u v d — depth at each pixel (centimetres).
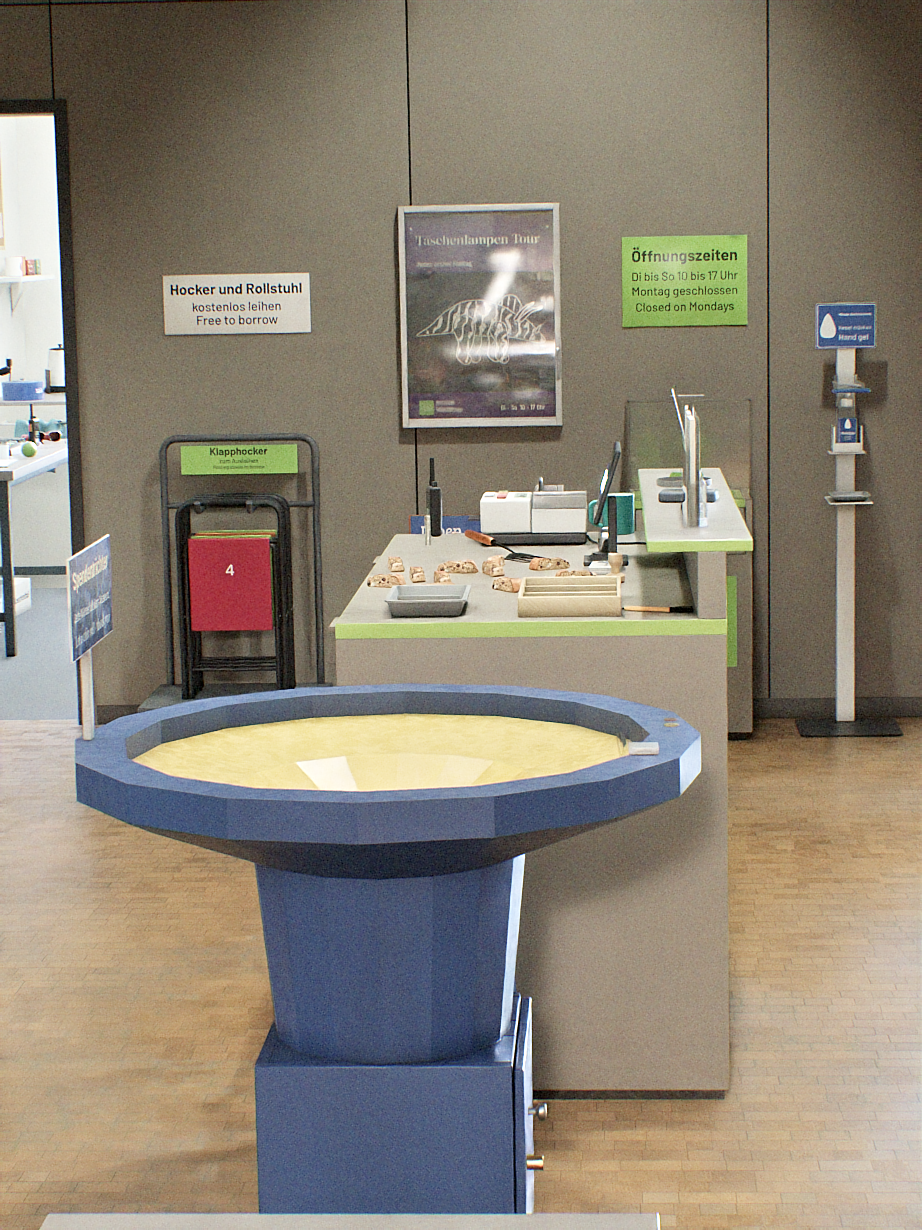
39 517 1306.5
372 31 907.3
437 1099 419.1
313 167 914.8
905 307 911.1
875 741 888.4
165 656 941.8
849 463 907.7
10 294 1368.9
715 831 522.8
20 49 914.3
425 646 520.5
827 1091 534.2
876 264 909.6
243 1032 580.8
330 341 922.9
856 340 901.1
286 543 909.9
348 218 916.6
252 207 917.8
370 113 911.2
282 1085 420.1
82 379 929.3
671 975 527.3
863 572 924.7
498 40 905.5
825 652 929.4
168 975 626.2
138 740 439.9
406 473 928.1
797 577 926.2
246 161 915.7
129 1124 522.6
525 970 528.7
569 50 904.8
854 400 904.7
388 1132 420.3
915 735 897.3
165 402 928.9
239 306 922.4
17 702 993.7
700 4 900.4
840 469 908.1
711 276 912.5
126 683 943.9
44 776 857.8
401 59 908.1
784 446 920.0
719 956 526.3
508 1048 426.5
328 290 920.5
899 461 918.7
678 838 523.3
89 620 428.6
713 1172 490.1
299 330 922.5
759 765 853.1
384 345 922.2
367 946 415.6
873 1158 495.8
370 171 914.0
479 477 927.0
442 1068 418.3
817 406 917.4
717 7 900.2
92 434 931.9
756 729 913.2
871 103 902.1
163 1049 569.9
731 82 903.5
